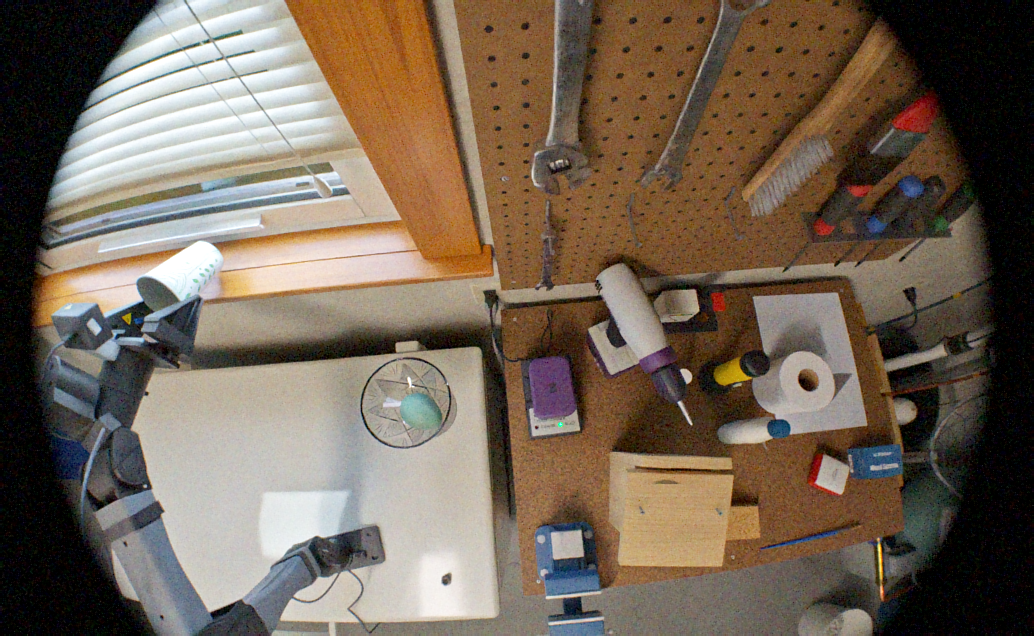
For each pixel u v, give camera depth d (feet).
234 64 1.044
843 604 4.732
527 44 0.948
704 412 2.674
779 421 2.090
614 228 1.882
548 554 2.430
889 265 2.848
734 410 2.670
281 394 2.958
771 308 2.850
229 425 2.904
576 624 2.079
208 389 2.983
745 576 4.929
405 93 1.082
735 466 2.572
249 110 1.174
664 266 2.368
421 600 2.557
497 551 2.823
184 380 3.008
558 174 1.214
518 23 0.891
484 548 2.639
